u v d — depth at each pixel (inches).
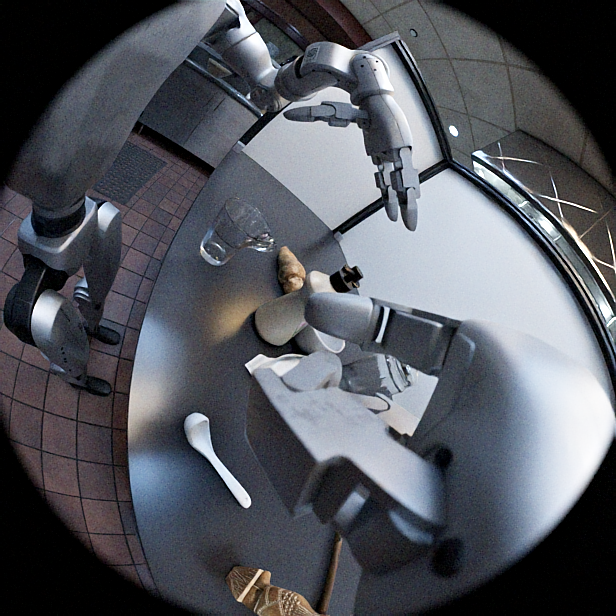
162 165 48.41
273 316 10.94
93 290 13.13
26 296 3.13
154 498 3.31
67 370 8.04
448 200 27.77
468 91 26.71
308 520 6.82
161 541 2.25
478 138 42.01
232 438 7.21
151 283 34.87
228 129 52.83
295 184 32.62
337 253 36.48
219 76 35.76
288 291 15.48
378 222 37.16
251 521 5.11
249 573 2.62
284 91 6.78
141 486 3.26
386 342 3.45
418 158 29.08
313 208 37.71
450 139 59.70
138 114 4.11
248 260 14.41
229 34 3.26
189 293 9.12
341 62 4.19
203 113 44.24
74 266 6.23
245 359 10.16
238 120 50.77
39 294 3.98
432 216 29.34
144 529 2.19
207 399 7.36
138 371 5.52
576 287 9.81
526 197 22.74
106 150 3.82
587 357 7.51
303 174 31.13
